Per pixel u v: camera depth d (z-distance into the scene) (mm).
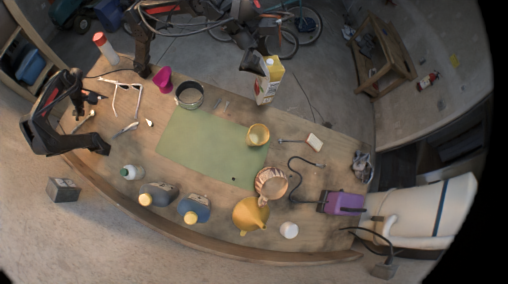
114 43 2078
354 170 572
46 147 233
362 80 1730
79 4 1941
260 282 221
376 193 535
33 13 1461
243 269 291
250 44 391
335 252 357
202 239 416
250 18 330
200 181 567
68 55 1986
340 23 2687
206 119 680
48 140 248
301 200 528
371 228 372
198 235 440
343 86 1891
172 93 734
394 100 1319
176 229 427
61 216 174
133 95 720
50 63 786
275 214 506
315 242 421
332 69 2019
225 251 364
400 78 1181
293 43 2150
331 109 1717
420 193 196
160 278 170
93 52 2001
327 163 599
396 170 1252
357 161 535
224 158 609
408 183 1084
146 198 333
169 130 651
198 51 2017
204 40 2112
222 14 330
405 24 1085
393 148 1141
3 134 175
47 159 342
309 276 228
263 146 635
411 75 1007
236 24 342
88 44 2087
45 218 125
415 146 1384
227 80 1834
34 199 140
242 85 1813
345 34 2391
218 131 659
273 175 468
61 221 160
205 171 583
